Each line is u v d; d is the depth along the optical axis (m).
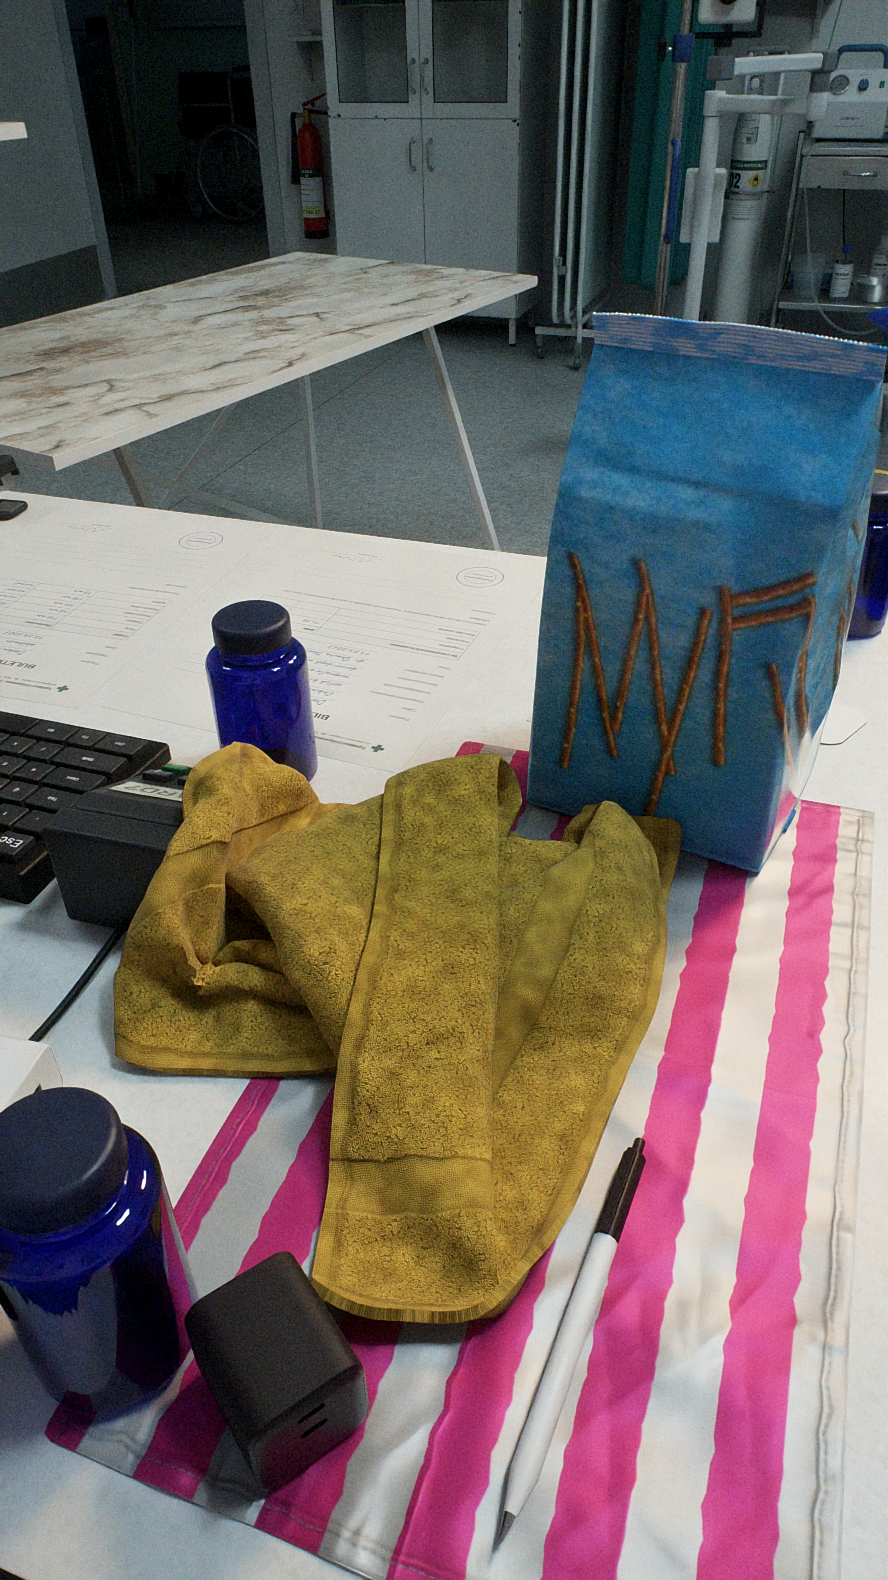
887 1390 0.338
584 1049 0.443
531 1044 0.444
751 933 0.504
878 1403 0.335
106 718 0.673
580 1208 0.391
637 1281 0.368
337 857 0.483
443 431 3.693
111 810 0.501
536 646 0.738
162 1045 0.449
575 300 4.261
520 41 3.937
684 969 0.486
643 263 3.998
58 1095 0.311
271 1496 0.317
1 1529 0.312
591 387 0.497
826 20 3.917
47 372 1.591
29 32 4.681
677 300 4.608
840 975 0.481
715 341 0.467
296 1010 0.462
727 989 0.476
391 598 0.802
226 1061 0.444
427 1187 0.380
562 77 3.731
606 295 4.552
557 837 0.566
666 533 0.484
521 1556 0.303
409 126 4.220
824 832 0.565
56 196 5.014
